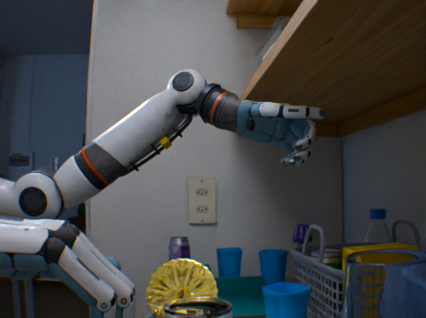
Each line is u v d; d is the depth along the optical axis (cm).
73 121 460.9
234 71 114.3
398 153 84.4
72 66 466.9
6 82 454.9
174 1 114.4
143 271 105.8
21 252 17.9
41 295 385.3
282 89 74.1
